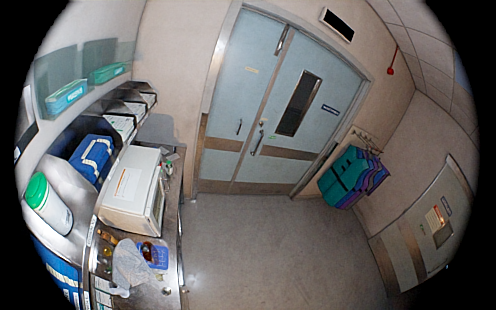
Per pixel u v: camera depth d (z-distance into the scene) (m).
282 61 1.021
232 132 1.398
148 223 0.468
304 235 1.817
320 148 1.795
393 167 1.795
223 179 1.817
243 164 1.707
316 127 1.549
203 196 1.881
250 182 1.955
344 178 1.547
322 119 1.489
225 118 1.288
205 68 0.883
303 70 1.096
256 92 1.180
